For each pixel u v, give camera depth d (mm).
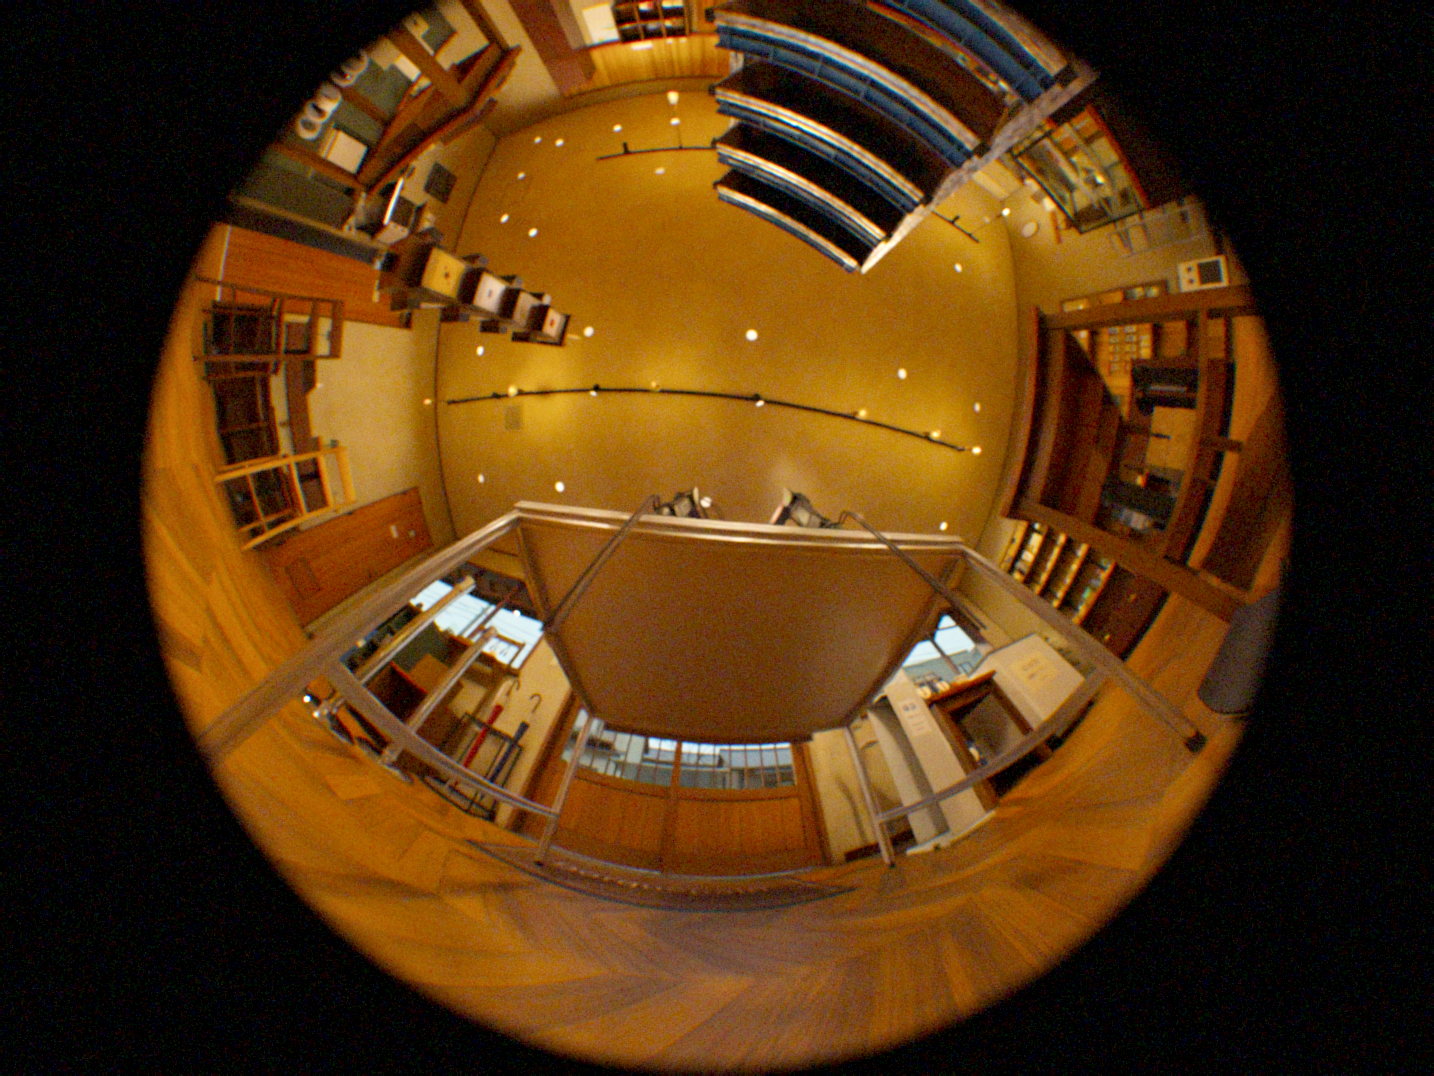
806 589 559
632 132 917
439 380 1897
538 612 575
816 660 654
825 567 539
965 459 2171
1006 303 1410
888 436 2145
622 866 390
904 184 199
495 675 1107
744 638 614
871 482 2303
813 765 973
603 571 552
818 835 565
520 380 1991
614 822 614
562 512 505
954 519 2426
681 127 925
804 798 795
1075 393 346
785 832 612
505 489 2382
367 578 1121
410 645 782
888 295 1665
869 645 640
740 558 532
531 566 533
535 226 1364
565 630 633
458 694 907
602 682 721
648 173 1223
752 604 574
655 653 644
